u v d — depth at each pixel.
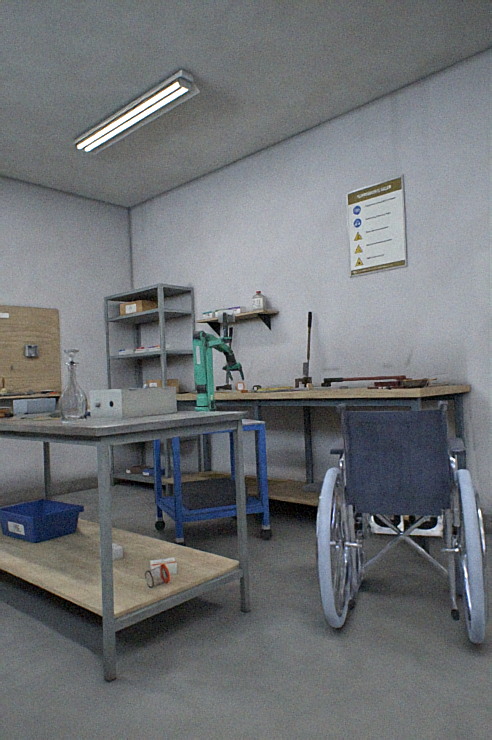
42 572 2.350
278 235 4.429
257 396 3.682
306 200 4.231
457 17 2.995
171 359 5.398
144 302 5.214
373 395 3.076
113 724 1.604
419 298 3.612
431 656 1.906
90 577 2.257
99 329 5.502
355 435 2.134
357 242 3.919
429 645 1.982
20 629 2.267
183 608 2.390
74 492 5.196
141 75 3.387
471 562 1.780
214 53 3.196
